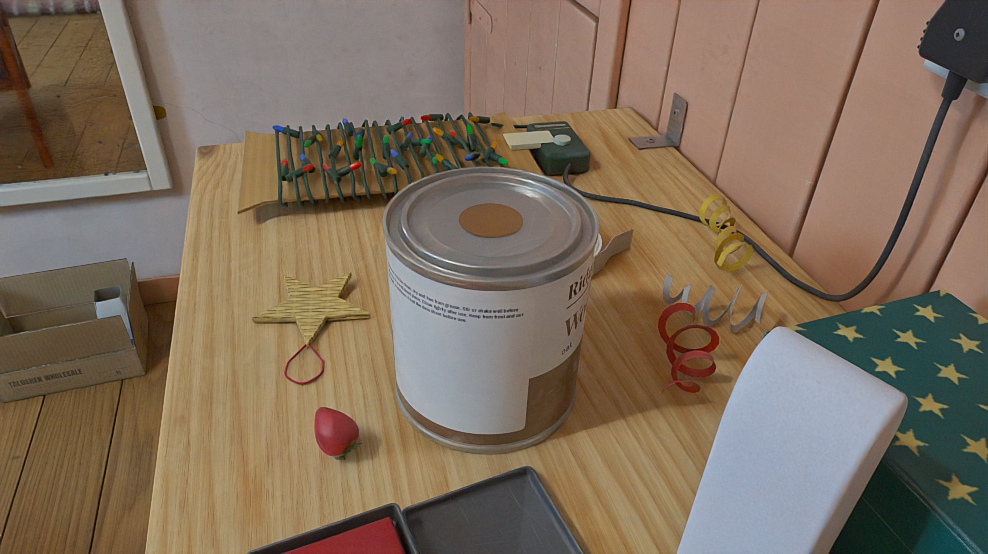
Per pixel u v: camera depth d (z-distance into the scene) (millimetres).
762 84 574
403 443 399
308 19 1417
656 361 458
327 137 670
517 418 380
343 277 509
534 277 324
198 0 1343
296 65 1465
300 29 1425
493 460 391
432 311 342
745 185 616
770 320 495
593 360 458
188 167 1531
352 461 388
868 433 230
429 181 399
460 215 369
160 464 383
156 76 1404
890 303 380
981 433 306
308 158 634
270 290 508
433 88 1574
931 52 378
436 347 355
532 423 388
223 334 469
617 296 513
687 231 586
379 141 666
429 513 358
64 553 1166
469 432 384
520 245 348
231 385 431
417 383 382
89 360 1437
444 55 1536
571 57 924
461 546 344
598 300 508
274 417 412
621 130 742
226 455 388
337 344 464
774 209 582
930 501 278
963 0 355
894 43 442
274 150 645
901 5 433
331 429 376
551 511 359
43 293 1524
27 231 1519
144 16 1334
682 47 685
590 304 504
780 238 579
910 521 289
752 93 588
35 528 1202
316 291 496
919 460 294
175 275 1670
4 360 1369
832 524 260
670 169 674
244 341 464
